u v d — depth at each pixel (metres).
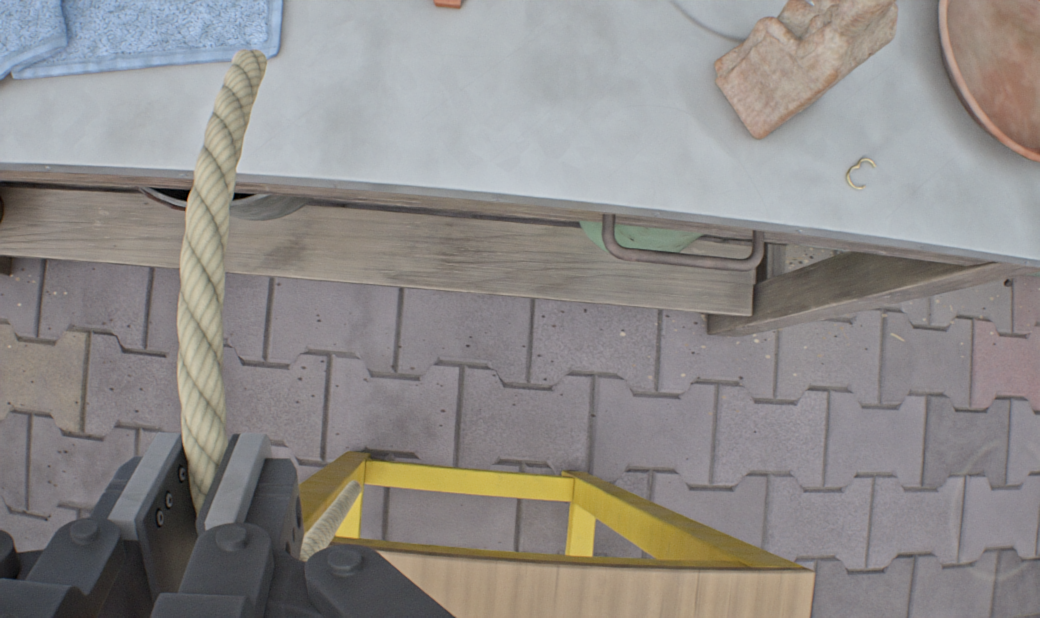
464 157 0.445
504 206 0.580
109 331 1.254
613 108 0.458
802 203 0.466
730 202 0.460
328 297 1.298
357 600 0.113
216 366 0.155
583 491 1.110
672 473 1.335
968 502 1.394
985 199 0.483
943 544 1.381
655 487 1.329
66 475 1.216
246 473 0.147
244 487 0.142
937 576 1.373
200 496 0.157
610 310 1.348
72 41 0.421
